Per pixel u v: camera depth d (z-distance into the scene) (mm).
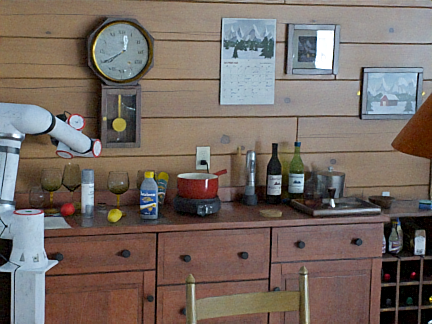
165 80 4986
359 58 5287
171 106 5014
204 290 4686
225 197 5141
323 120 5275
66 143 4297
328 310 4903
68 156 4507
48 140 4850
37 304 4093
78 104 4871
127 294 4581
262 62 5114
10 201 4111
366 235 4904
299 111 5227
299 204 4958
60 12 4785
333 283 4892
